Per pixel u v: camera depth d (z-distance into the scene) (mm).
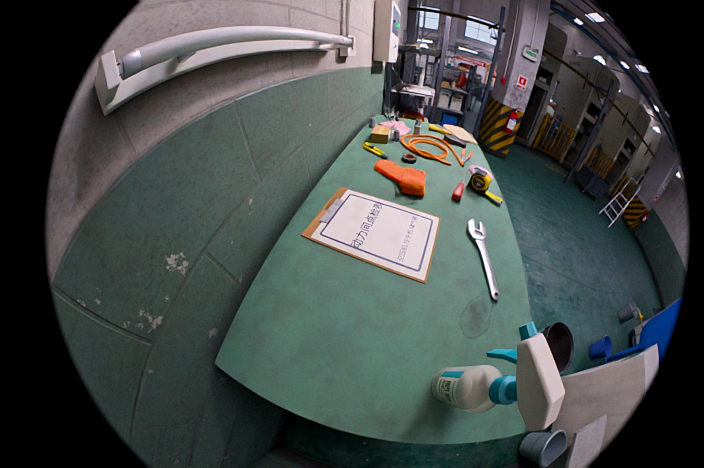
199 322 242
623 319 647
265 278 391
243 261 370
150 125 105
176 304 193
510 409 194
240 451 254
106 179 64
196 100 158
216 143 230
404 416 222
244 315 329
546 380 74
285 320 334
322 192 587
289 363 279
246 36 123
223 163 259
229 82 198
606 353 496
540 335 108
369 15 548
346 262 429
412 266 421
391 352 304
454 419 207
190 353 207
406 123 1066
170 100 117
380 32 677
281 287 380
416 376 272
